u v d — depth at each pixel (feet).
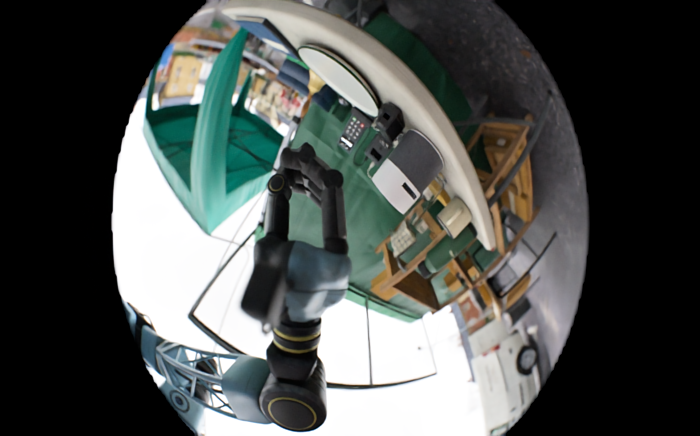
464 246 1.077
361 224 3.498
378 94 0.695
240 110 8.410
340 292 0.407
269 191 0.453
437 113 0.491
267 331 0.172
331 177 0.422
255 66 2.839
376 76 0.499
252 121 9.157
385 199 3.087
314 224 3.614
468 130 2.067
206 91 1.018
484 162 2.348
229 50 0.745
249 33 2.112
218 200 2.800
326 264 0.343
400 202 0.865
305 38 0.429
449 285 3.217
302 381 0.272
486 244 0.900
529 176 0.973
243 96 7.688
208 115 1.273
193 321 1.024
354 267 4.343
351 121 1.409
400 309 5.792
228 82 1.192
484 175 1.360
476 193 0.664
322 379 0.356
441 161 0.711
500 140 1.286
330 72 0.779
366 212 3.310
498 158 1.548
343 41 0.361
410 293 2.579
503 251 1.815
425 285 3.463
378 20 1.185
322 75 0.964
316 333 0.373
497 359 3.765
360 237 3.747
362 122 1.385
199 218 2.534
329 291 0.388
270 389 0.220
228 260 2.351
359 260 4.163
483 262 4.147
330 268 0.340
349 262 0.387
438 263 1.224
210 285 1.729
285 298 0.289
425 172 0.750
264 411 0.176
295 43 0.536
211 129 1.496
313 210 3.417
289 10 0.219
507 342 3.806
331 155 2.717
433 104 0.472
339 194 0.417
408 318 6.412
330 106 1.689
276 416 0.177
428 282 3.750
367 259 4.129
